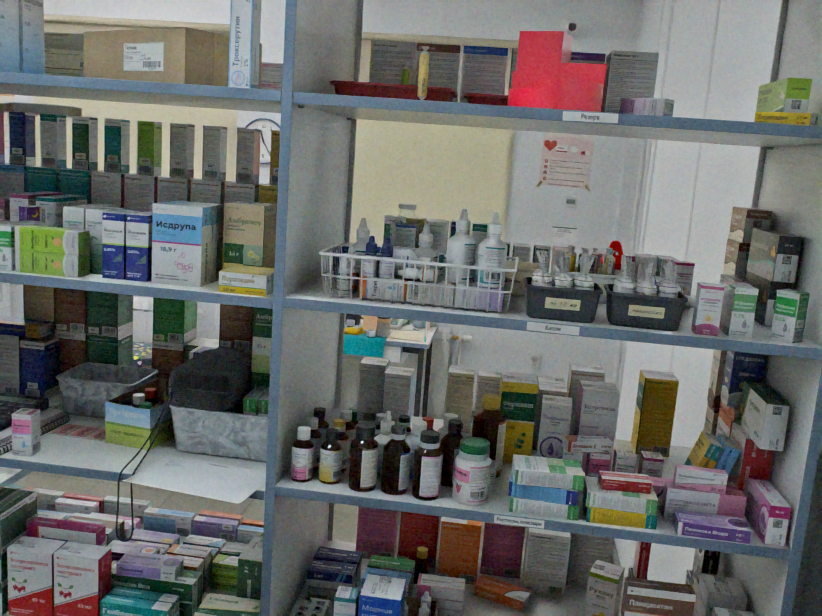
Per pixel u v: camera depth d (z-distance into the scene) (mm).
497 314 1196
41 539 1398
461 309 1215
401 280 1217
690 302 1350
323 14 1284
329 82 1365
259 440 1371
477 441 1255
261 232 1298
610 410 1391
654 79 1384
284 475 1307
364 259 1224
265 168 5052
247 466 1358
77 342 1644
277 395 1237
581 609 1525
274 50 4921
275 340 1222
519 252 1491
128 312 1666
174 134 1575
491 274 1197
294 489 1260
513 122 1247
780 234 1244
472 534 1568
